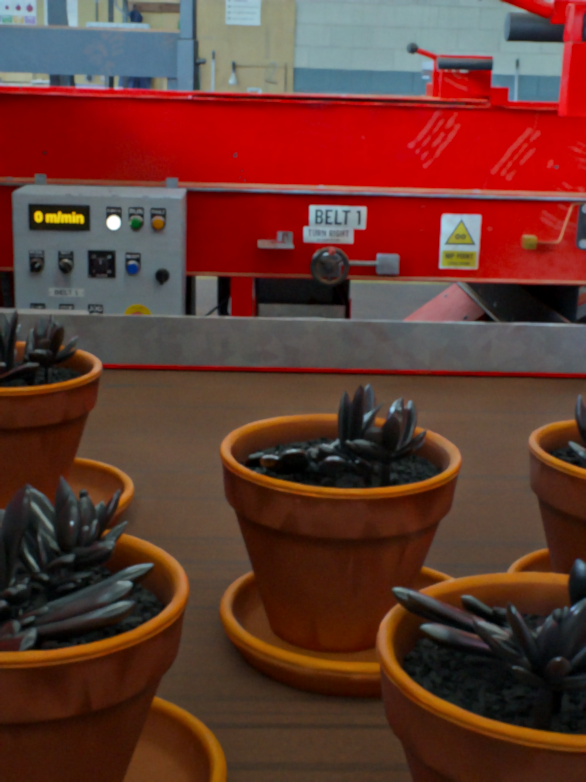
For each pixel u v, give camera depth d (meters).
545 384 1.081
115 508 0.417
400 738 0.358
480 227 2.870
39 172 2.854
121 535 0.429
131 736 0.399
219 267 2.869
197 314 5.926
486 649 0.367
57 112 2.823
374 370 1.093
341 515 0.511
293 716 0.509
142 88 11.347
